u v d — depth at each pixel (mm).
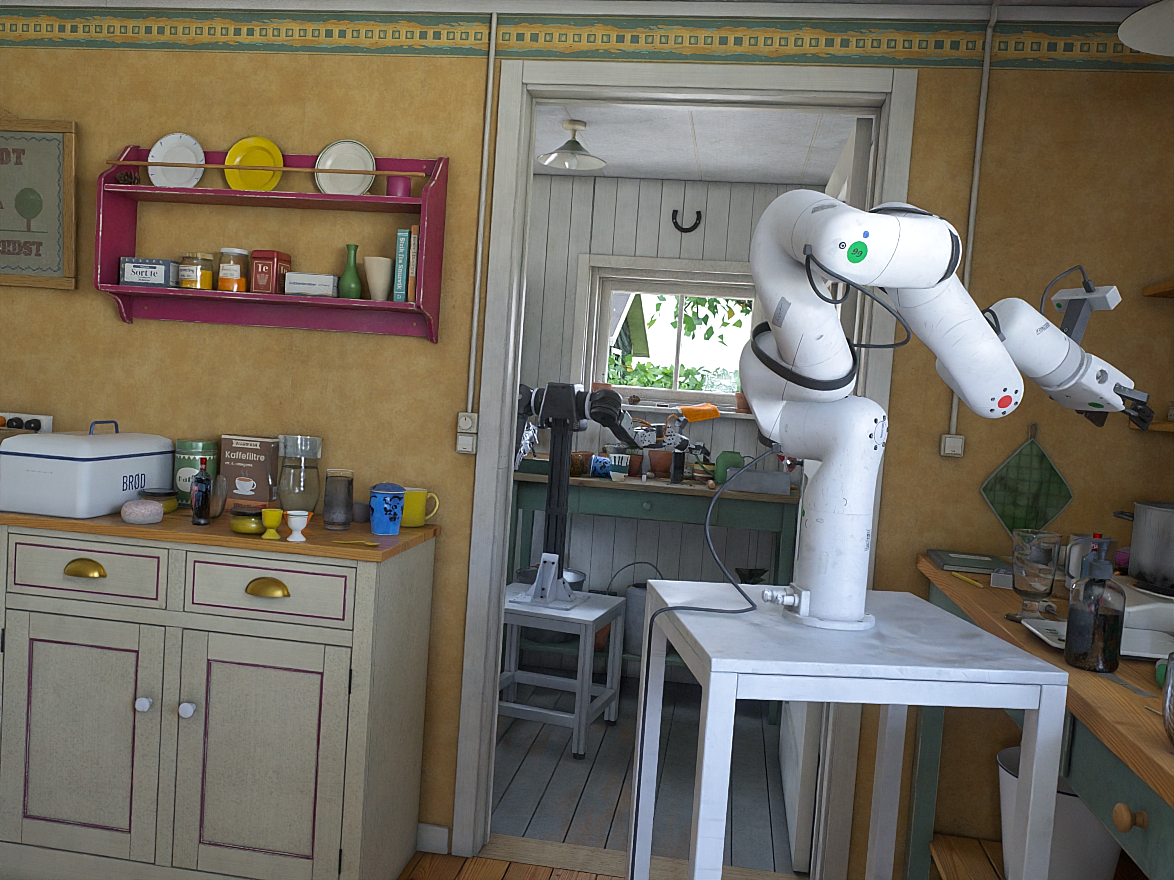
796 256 1194
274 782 2171
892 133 2309
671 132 3364
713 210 4098
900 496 2358
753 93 2363
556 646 3906
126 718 2217
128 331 2634
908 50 2305
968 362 1274
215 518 2368
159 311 2602
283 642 2144
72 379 2665
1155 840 1052
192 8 2551
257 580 2138
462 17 2457
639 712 1571
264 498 2513
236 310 2570
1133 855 1102
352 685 2125
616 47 2405
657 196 4129
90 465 2229
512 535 3860
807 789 2573
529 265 4224
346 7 2486
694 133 3353
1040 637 1476
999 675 1172
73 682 2232
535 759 3248
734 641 1220
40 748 2253
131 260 2511
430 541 2476
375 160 2496
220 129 2567
